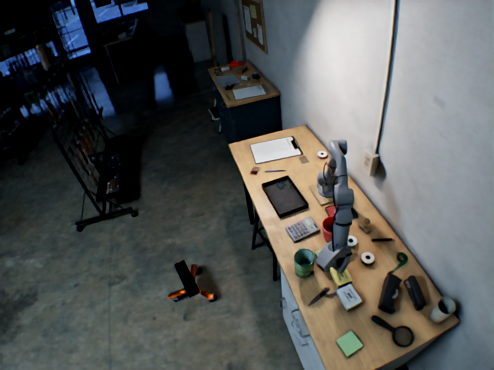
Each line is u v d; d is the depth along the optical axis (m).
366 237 1.330
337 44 1.386
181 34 8.349
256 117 2.617
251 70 2.988
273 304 1.989
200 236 2.558
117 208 2.967
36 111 5.691
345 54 1.346
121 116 4.649
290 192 1.628
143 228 2.710
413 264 1.172
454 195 0.897
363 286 1.144
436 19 0.753
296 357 1.675
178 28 8.215
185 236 2.578
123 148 3.307
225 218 2.683
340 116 1.597
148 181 3.242
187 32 5.691
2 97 3.588
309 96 1.935
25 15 6.613
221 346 1.796
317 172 1.727
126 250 2.526
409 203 1.176
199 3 5.850
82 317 2.034
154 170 3.383
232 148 2.026
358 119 1.419
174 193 3.033
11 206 3.236
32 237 2.773
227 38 4.050
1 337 1.878
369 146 1.388
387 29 0.995
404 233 1.260
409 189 1.154
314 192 1.591
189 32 5.687
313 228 1.399
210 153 3.487
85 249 2.580
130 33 5.595
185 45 7.452
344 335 0.993
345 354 0.938
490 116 0.674
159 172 3.341
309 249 1.332
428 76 0.875
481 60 0.647
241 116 2.570
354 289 1.100
